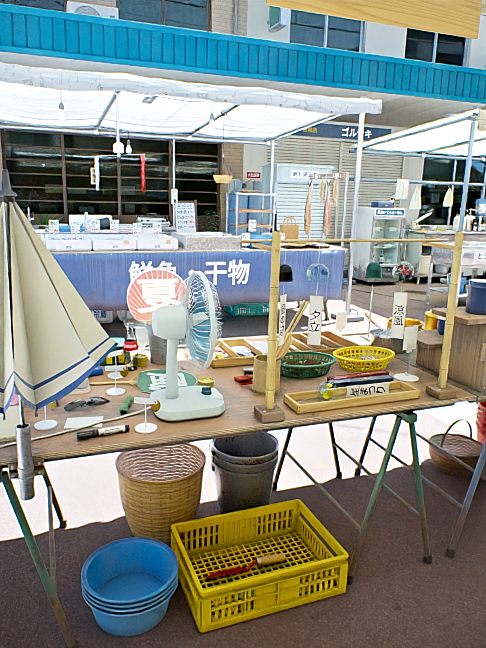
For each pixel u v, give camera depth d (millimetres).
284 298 1662
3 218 1122
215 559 1956
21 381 1088
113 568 1804
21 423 1256
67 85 4259
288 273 1615
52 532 1797
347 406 1654
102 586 1758
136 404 1638
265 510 2057
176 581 1688
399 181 8249
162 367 1989
